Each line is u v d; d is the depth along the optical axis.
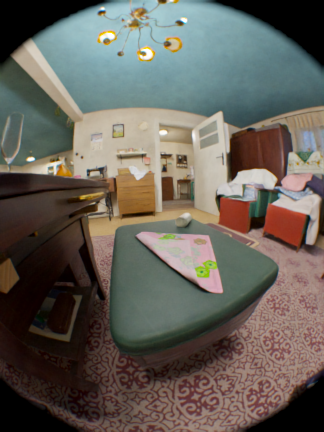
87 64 0.548
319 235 0.895
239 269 0.193
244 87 0.957
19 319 0.070
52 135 2.056
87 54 0.382
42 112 1.062
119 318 0.122
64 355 0.143
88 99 1.311
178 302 0.146
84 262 0.468
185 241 0.315
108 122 1.948
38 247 0.181
